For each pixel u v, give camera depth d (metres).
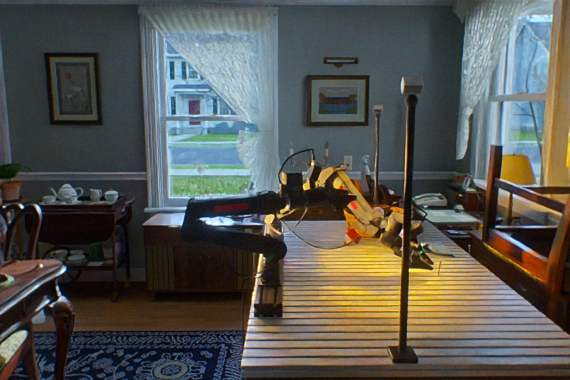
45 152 3.910
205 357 2.825
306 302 1.430
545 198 1.670
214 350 2.906
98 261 3.741
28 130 3.881
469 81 3.318
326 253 1.909
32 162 3.921
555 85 2.475
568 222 1.554
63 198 3.663
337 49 3.823
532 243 2.020
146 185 3.964
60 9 3.745
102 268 3.575
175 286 3.609
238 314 3.422
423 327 1.268
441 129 3.932
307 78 3.827
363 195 3.602
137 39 3.788
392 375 1.084
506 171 2.583
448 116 3.917
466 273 1.679
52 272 2.014
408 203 1.056
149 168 3.922
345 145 3.940
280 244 1.441
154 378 2.607
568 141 2.351
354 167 3.969
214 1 3.738
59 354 2.161
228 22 3.669
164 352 2.883
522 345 1.172
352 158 3.957
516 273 2.077
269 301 1.336
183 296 3.748
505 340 1.197
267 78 3.711
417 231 1.610
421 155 3.962
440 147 3.955
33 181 3.944
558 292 1.632
